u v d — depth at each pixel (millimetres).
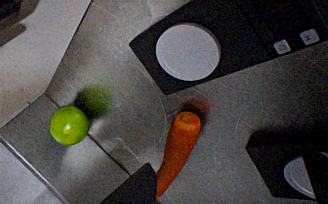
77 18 550
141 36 229
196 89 242
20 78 449
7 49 465
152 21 229
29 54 475
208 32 187
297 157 201
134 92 294
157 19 225
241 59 189
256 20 168
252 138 234
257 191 270
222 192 302
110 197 110
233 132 245
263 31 170
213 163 284
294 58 180
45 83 461
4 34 476
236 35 181
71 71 341
